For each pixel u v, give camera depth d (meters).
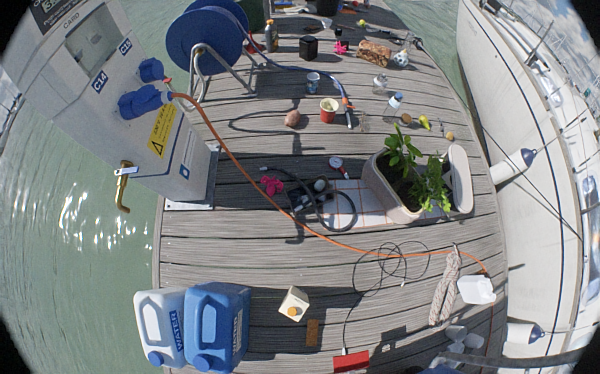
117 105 0.300
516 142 0.915
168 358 0.403
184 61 0.797
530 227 0.744
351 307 0.707
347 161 0.925
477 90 1.493
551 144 0.539
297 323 0.685
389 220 0.828
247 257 0.774
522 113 0.795
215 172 0.890
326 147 0.949
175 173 0.598
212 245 0.786
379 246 0.792
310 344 0.641
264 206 0.848
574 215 0.333
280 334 0.666
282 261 0.772
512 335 0.535
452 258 0.713
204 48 0.719
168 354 0.409
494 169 1.054
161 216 0.821
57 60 0.101
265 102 1.047
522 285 0.705
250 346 0.642
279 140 0.960
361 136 0.975
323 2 1.322
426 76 1.195
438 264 0.755
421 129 1.008
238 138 0.964
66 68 0.131
